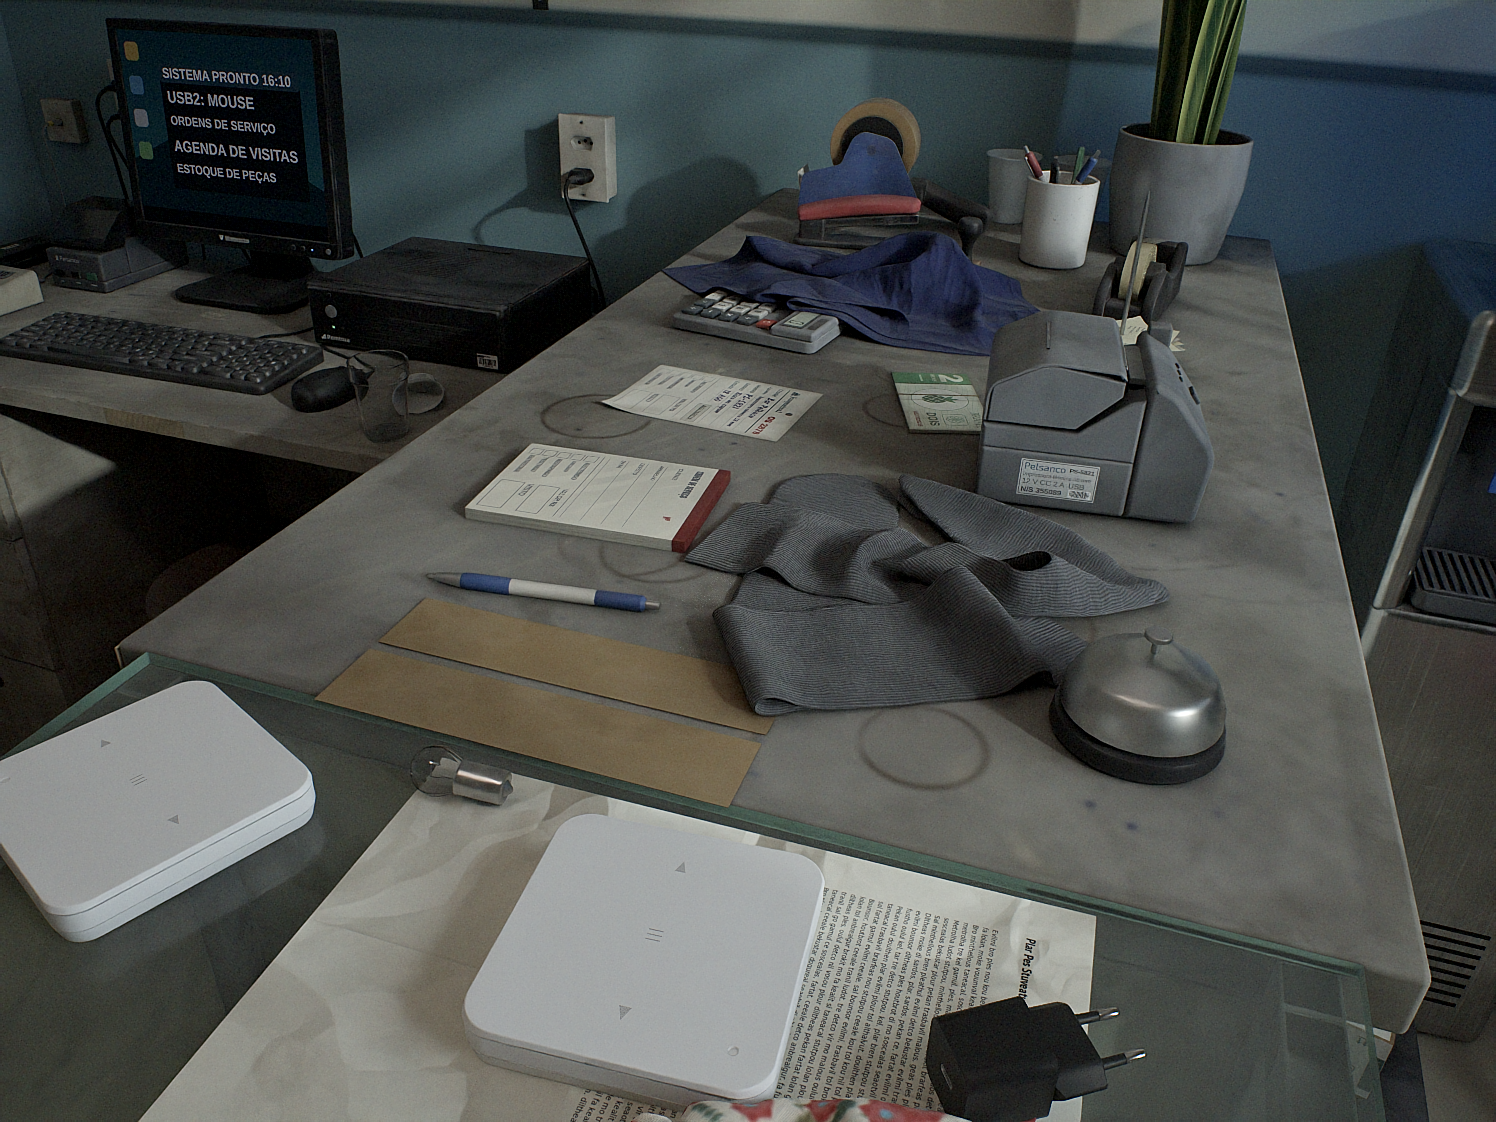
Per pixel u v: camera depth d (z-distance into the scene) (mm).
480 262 1635
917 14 1442
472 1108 384
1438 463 1178
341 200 1637
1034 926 459
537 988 401
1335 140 1355
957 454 848
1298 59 1329
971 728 569
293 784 490
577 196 1671
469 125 1716
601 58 1602
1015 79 1440
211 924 670
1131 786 534
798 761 544
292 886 667
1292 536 752
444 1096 387
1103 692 536
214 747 509
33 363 1505
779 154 1584
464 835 495
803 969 419
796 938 424
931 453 849
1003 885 488
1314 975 451
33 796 478
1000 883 488
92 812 471
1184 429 719
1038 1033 378
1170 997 487
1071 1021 393
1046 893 482
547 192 1726
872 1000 426
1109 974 492
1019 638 602
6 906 537
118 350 1497
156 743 510
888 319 1095
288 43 1552
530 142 1696
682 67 1571
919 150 1402
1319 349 1471
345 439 1320
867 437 871
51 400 1414
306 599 655
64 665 1721
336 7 1696
